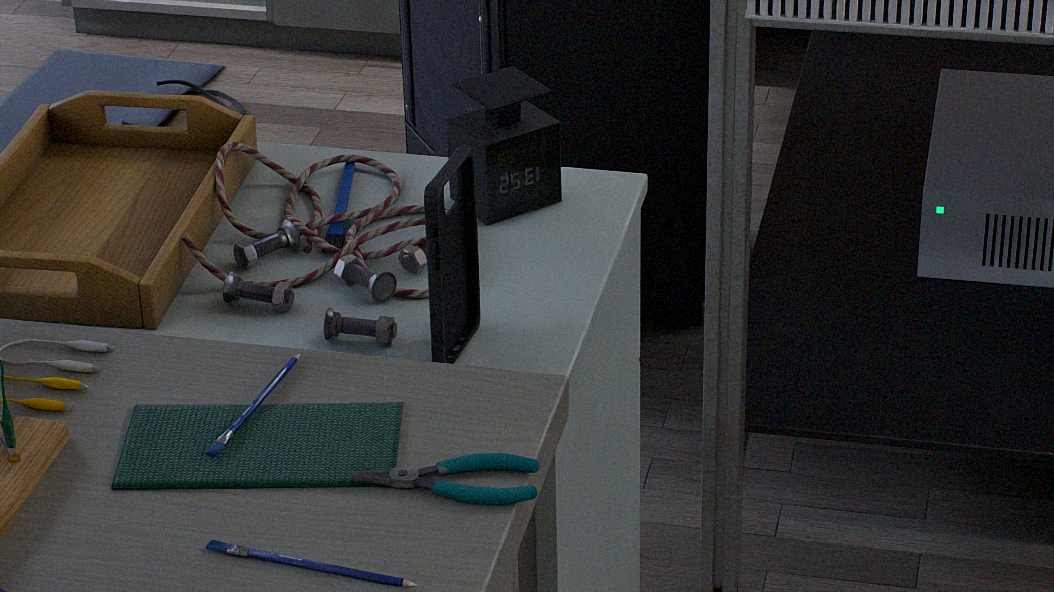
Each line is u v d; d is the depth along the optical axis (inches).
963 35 91.61
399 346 75.67
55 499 65.25
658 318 130.69
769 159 147.15
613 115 120.17
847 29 92.50
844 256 117.56
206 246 81.73
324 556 62.68
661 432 120.81
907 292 114.34
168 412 68.75
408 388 69.80
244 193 85.10
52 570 62.41
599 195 84.35
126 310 76.65
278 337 76.32
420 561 62.39
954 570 110.19
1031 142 117.42
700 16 120.08
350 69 160.19
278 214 83.65
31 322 73.62
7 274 79.61
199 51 163.34
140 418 68.45
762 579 109.92
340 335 76.35
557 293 78.38
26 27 167.61
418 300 78.18
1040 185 113.43
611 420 83.61
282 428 67.90
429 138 128.70
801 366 108.71
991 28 89.74
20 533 63.89
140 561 62.67
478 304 76.09
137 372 70.92
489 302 77.96
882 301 113.65
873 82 135.04
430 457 66.62
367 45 161.93
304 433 67.64
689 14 119.57
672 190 124.09
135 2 163.31
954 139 117.90
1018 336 110.57
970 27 89.71
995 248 113.92
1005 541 112.06
